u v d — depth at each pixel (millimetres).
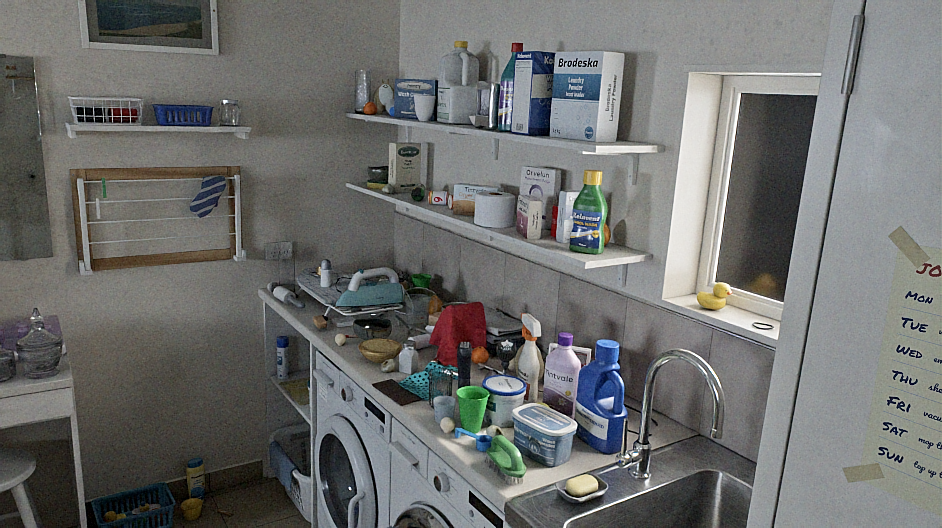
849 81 816
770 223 1813
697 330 1841
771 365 1666
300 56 2851
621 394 1706
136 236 2672
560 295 2298
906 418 807
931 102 755
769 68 1596
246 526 2845
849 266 847
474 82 2474
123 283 2686
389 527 2021
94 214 2577
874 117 806
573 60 1904
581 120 1905
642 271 1997
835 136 842
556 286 2310
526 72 1997
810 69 1516
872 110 807
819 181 864
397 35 3058
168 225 2726
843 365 865
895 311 806
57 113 2441
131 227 2655
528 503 1517
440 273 2942
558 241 2055
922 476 798
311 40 2861
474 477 1625
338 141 3024
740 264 1900
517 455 1577
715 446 1808
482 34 2544
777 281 1812
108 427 2779
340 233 3129
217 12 2645
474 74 2482
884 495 837
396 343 2289
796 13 1543
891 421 822
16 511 2554
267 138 2856
